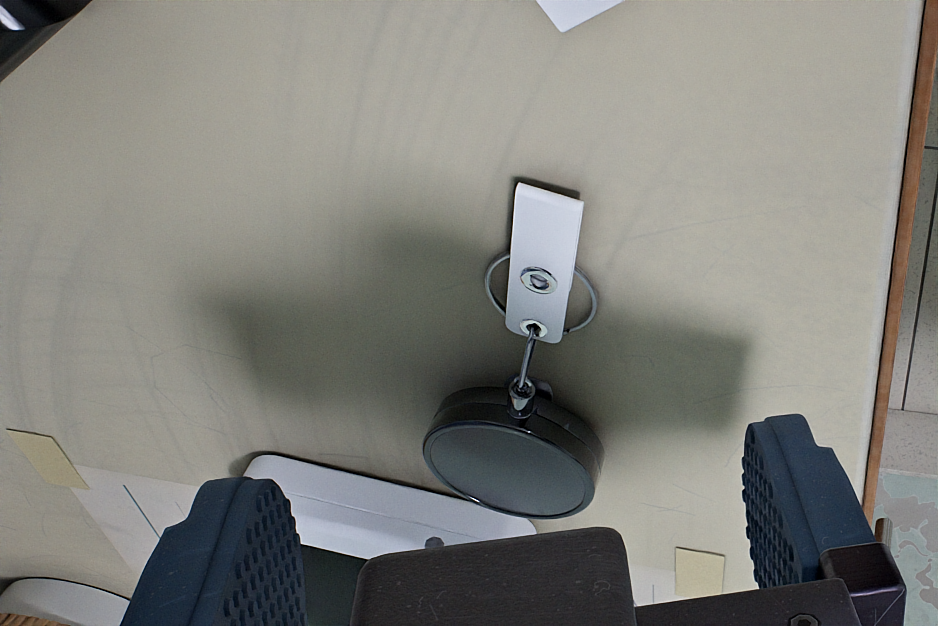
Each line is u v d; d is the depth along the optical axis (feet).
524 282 0.739
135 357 0.917
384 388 0.895
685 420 0.864
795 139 0.639
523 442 0.840
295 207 0.749
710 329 0.777
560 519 1.009
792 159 0.651
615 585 0.412
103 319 0.883
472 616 0.396
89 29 0.659
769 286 0.735
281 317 0.845
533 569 0.418
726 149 0.653
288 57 0.652
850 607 0.502
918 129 0.624
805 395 0.817
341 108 0.675
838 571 0.546
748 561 1.014
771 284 0.733
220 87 0.678
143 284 0.840
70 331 0.903
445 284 0.785
